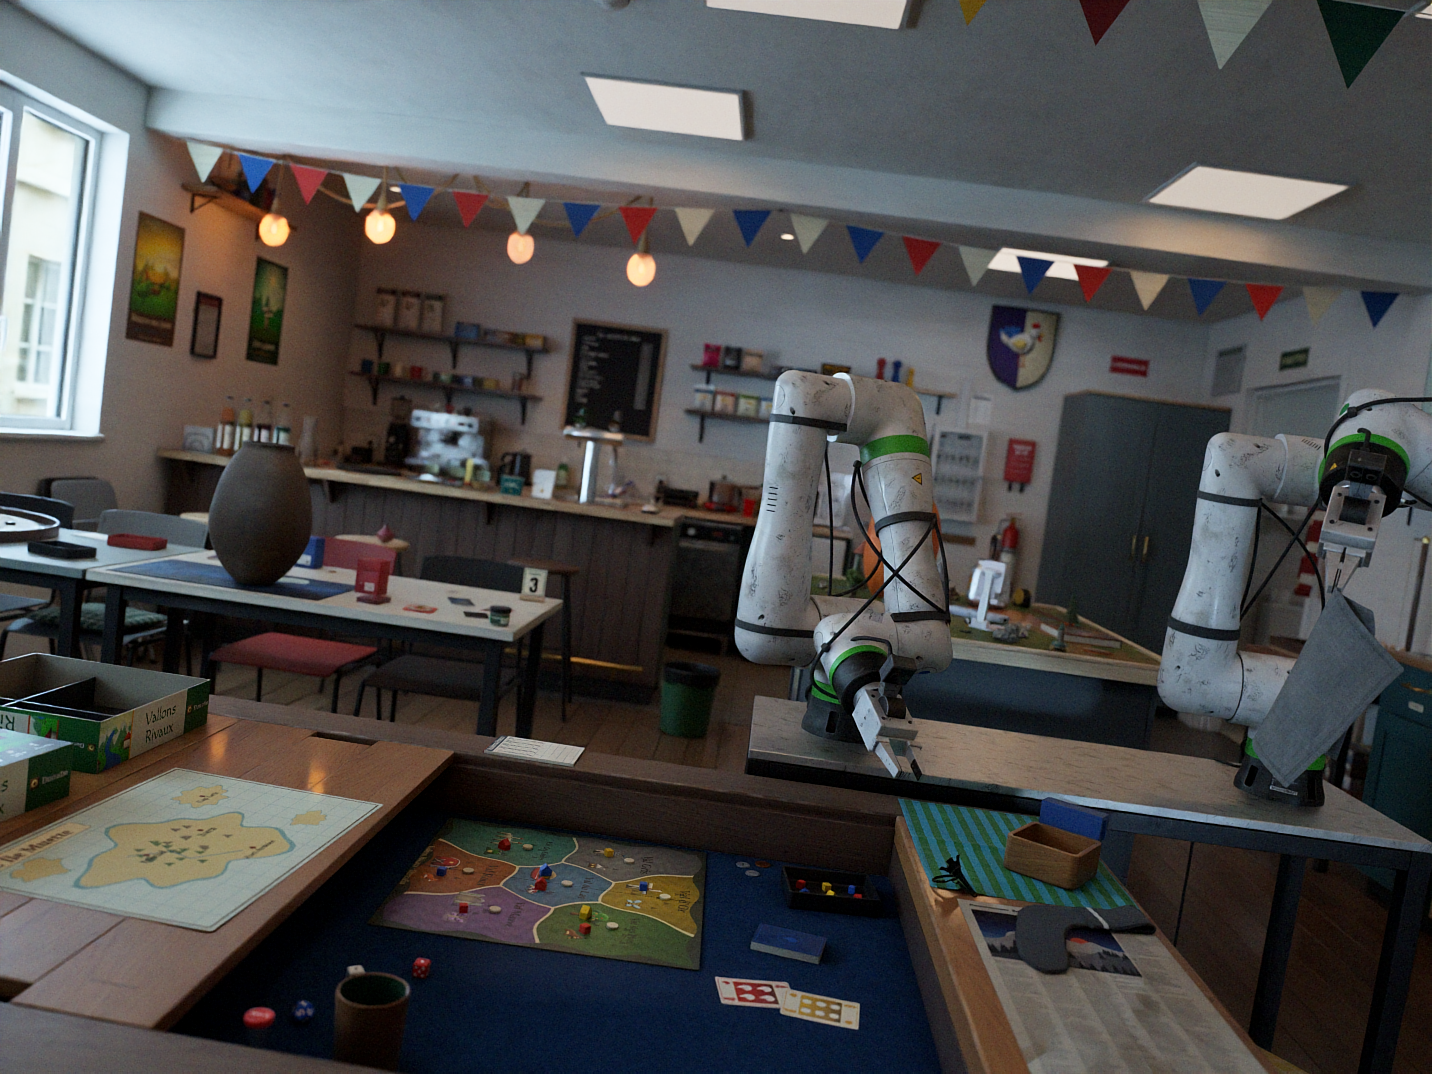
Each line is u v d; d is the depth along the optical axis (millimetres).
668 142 4862
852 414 1952
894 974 1381
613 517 5410
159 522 3984
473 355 7761
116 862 1177
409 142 4968
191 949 1017
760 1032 1196
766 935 1424
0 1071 794
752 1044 1169
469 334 7606
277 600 3001
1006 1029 1074
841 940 1463
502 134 4946
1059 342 7559
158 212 5239
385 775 1592
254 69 4545
